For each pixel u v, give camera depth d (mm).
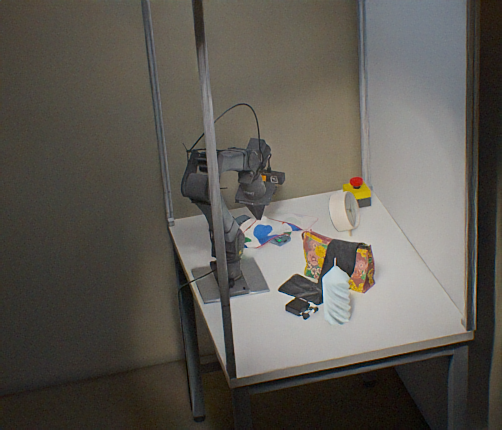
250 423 3347
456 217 3345
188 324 4114
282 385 3316
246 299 3570
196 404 4261
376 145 3939
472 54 3009
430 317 3433
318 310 3498
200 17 2809
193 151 3411
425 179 3537
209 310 3535
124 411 4377
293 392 4403
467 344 3397
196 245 3843
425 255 3656
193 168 3417
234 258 3589
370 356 3328
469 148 3116
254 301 3559
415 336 3362
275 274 3672
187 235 3899
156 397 4432
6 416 4398
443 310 3457
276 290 3599
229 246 3578
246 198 3737
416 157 3580
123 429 4293
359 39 3846
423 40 3355
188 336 4135
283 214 3962
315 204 4010
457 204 3320
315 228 3882
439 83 3293
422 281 3588
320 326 3432
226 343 3205
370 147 4007
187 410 4358
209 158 2965
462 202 3281
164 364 4596
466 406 3492
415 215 3681
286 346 3363
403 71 3560
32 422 4359
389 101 3733
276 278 3654
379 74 3782
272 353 3341
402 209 3793
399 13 3506
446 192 3387
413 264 3668
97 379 4546
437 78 3301
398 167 3759
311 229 3620
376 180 4006
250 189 3681
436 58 3282
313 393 4391
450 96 3231
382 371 4471
